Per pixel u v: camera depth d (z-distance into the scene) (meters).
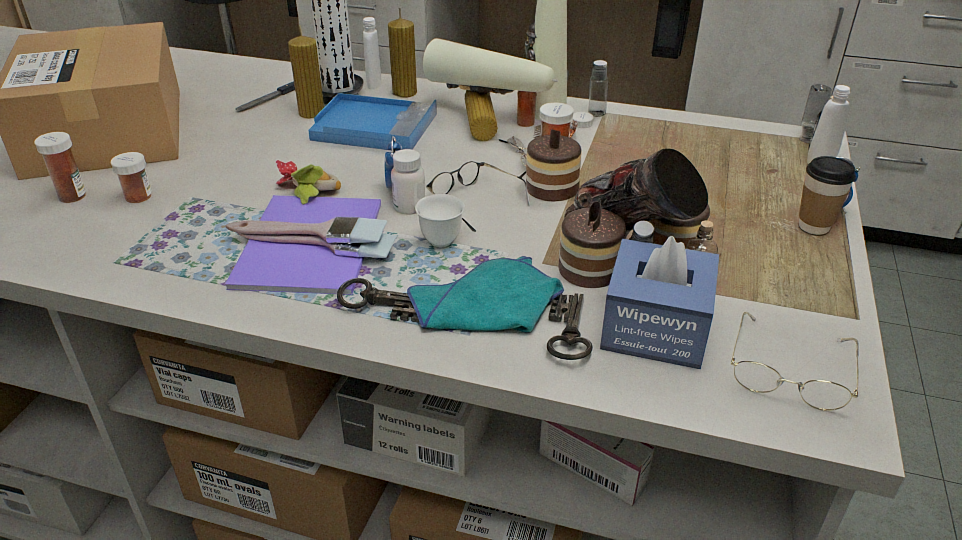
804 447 0.818
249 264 1.060
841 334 0.964
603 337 0.927
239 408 1.202
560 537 1.216
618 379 0.898
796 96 2.474
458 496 1.135
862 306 1.009
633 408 0.862
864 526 1.805
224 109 1.486
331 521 1.297
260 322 0.978
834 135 1.278
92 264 1.077
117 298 1.016
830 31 2.335
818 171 1.083
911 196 2.549
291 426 1.188
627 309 0.893
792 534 1.072
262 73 1.630
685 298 0.884
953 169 2.461
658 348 0.912
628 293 0.891
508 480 1.145
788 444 0.821
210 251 1.102
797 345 0.947
